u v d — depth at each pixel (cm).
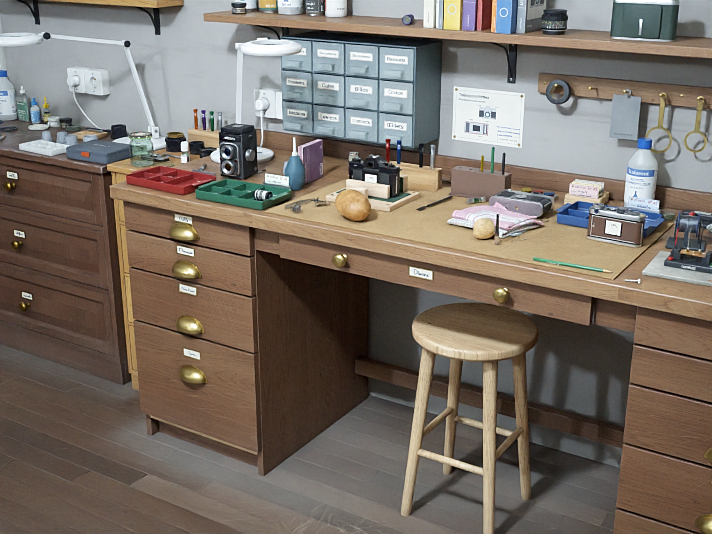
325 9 274.1
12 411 305.9
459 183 251.3
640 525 208.8
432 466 275.7
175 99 324.7
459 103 268.8
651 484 204.5
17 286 338.0
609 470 273.8
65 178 308.8
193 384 272.1
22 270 333.0
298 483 267.4
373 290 303.5
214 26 307.0
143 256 267.9
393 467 275.2
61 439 289.6
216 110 316.6
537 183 261.0
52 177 311.9
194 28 311.6
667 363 194.8
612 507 256.8
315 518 251.9
